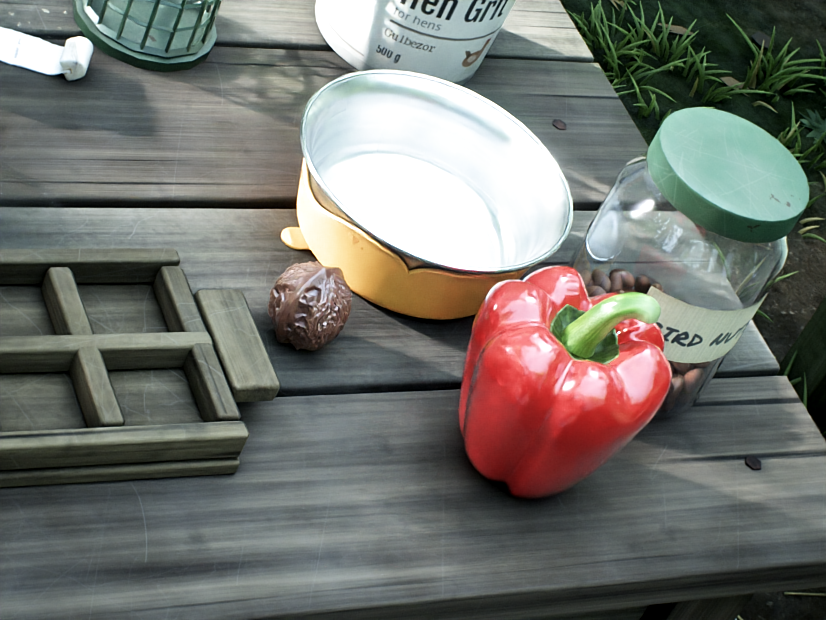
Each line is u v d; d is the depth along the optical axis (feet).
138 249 3.133
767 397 3.534
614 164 3.844
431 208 3.528
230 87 3.611
